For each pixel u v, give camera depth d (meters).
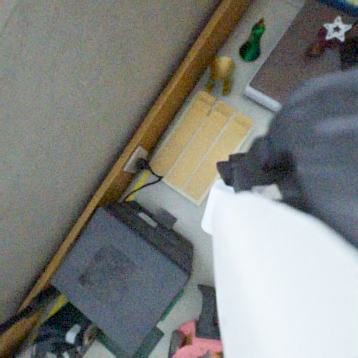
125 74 0.225
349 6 0.334
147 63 0.249
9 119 0.144
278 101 0.334
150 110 0.316
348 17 0.313
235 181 0.069
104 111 0.232
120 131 0.293
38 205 0.231
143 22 0.201
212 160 0.373
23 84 0.138
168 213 0.391
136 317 0.248
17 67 0.129
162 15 0.219
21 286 0.317
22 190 0.196
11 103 0.139
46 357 0.308
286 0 0.375
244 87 0.380
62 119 0.186
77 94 0.184
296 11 0.370
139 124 0.333
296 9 0.370
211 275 0.374
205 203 0.382
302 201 0.054
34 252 0.288
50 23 0.130
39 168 0.198
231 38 0.389
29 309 0.319
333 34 0.272
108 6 0.158
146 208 0.402
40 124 0.169
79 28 0.148
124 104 0.259
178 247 0.309
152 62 0.257
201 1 0.271
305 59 0.321
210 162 0.374
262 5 0.381
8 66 0.124
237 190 0.067
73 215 0.325
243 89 0.380
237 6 0.337
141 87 0.270
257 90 0.341
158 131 0.371
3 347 0.350
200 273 0.378
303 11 0.325
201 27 0.316
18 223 0.220
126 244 0.255
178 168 0.383
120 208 0.305
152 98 0.317
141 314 0.247
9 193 0.184
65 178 0.245
